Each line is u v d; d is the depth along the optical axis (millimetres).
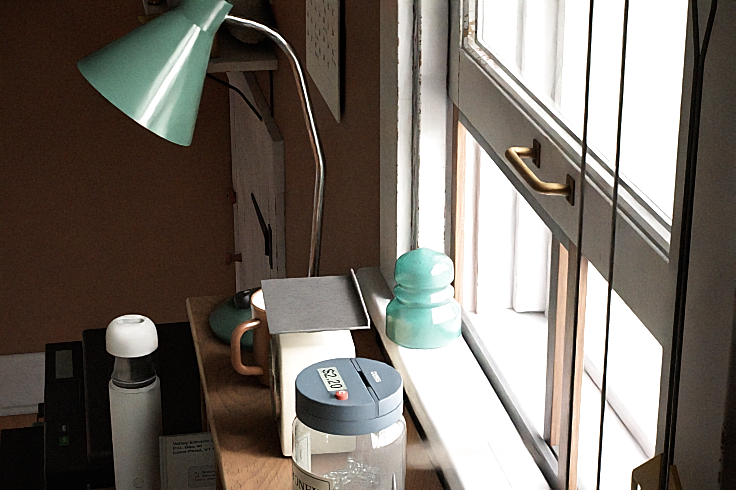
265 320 1691
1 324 3783
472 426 1475
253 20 1738
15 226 3701
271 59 2771
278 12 2730
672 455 867
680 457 909
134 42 1701
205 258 3819
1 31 3530
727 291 824
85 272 3775
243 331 1685
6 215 3687
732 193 809
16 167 3650
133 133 3672
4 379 3818
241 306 1853
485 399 1526
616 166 883
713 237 838
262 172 2997
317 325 1523
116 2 3554
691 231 868
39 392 3847
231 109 3539
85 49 3580
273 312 1553
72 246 3745
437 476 1547
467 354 1620
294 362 1545
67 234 3732
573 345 919
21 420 3817
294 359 1545
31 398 3849
